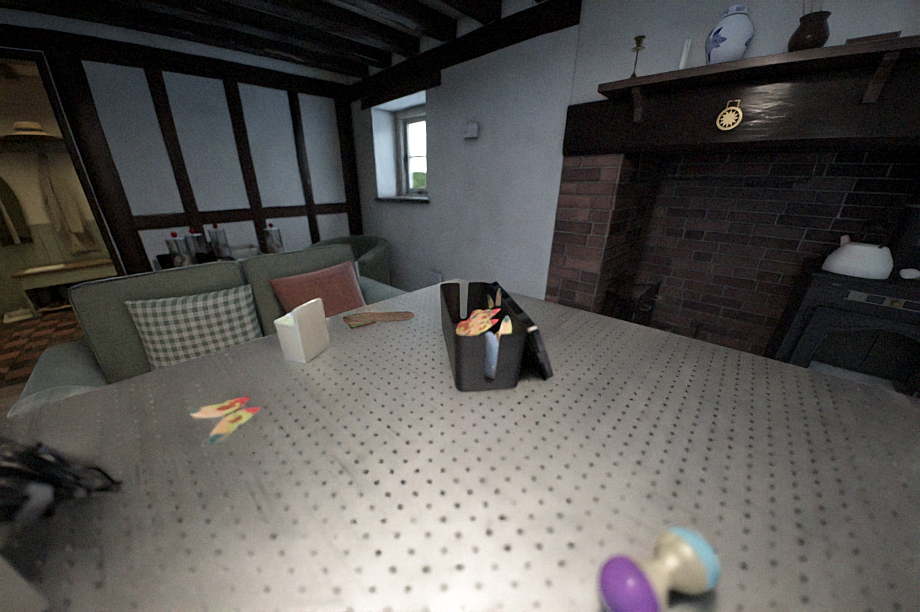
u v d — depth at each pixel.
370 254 2.429
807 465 0.418
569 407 0.548
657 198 2.059
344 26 1.719
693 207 1.937
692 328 2.142
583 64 1.444
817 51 0.856
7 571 0.235
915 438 0.455
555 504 0.377
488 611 0.278
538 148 1.719
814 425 0.492
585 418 0.519
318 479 0.409
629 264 2.069
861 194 1.432
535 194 1.815
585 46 1.414
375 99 2.535
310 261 1.572
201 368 0.660
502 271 2.153
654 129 1.311
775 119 1.051
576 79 1.485
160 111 1.950
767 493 0.381
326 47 1.966
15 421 0.493
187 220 2.230
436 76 2.045
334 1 1.609
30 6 1.289
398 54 2.099
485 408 0.545
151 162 2.000
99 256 3.502
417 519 0.360
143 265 2.125
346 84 2.725
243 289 1.340
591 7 1.349
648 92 1.283
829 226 1.547
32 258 3.117
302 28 1.829
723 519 0.353
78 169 1.771
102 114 1.772
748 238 1.792
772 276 1.764
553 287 1.917
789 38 0.982
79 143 1.738
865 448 0.442
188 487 0.393
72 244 3.205
